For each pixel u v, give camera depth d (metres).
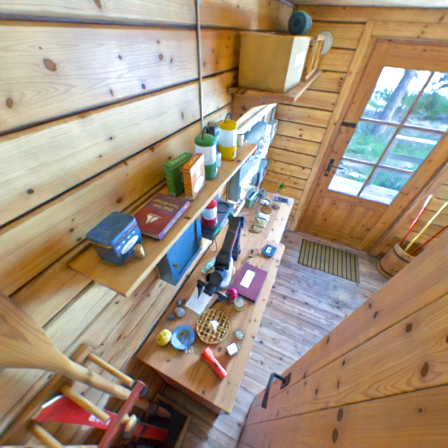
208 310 1.137
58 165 0.427
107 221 0.505
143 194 0.712
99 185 0.530
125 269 0.512
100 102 0.465
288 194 2.540
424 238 2.202
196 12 0.644
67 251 0.524
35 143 0.380
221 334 1.051
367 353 0.338
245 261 1.410
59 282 0.515
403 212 2.143
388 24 1.388
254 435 0.970
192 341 1.022
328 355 0.494
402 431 0.217
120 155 0.558
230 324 1.105
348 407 0.329
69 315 0.574
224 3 0.758
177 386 1.380
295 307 2.085
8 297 0.401
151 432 1.154
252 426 1.122
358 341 0.382
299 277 2.343
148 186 0.702
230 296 1.152
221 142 0.910
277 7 1.236
